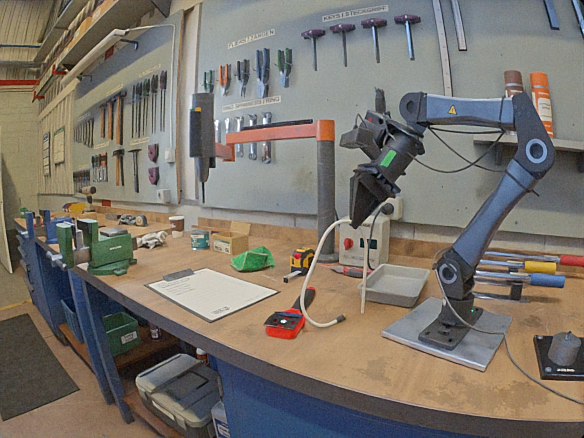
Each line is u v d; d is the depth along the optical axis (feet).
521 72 2.463
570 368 1.037
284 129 3.580
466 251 1.613
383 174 1.814
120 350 5.108
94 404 4.219
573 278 2.262
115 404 4.366
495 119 1.370
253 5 4.175
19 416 3.192
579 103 2.119
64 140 9.520
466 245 1.611
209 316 2.128
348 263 3.271
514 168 1.336
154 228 5.500
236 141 3.994
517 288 2.030
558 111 2.302
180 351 6.460
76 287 3.969
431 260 3.334
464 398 1.146
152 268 3.206
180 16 5.109
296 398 1.688
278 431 1.831
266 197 4.546
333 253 3.529
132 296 2.430
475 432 1.016
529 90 2.457
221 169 4.955
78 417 3.765
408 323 1.887
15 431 2.812
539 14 2.126
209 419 3.238
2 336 5.435
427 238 3.457
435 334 1.649
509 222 2.834
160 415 3.522
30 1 10.191
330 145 3.310
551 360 1.166
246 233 3.918
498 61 2.588
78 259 2.742
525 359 1.306
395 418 1.238
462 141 3.012
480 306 2.076
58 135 9.993
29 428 3.039
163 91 5.570
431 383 1.312
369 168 1.890
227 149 3.730
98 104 7.362
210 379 4.039
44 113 11.528
